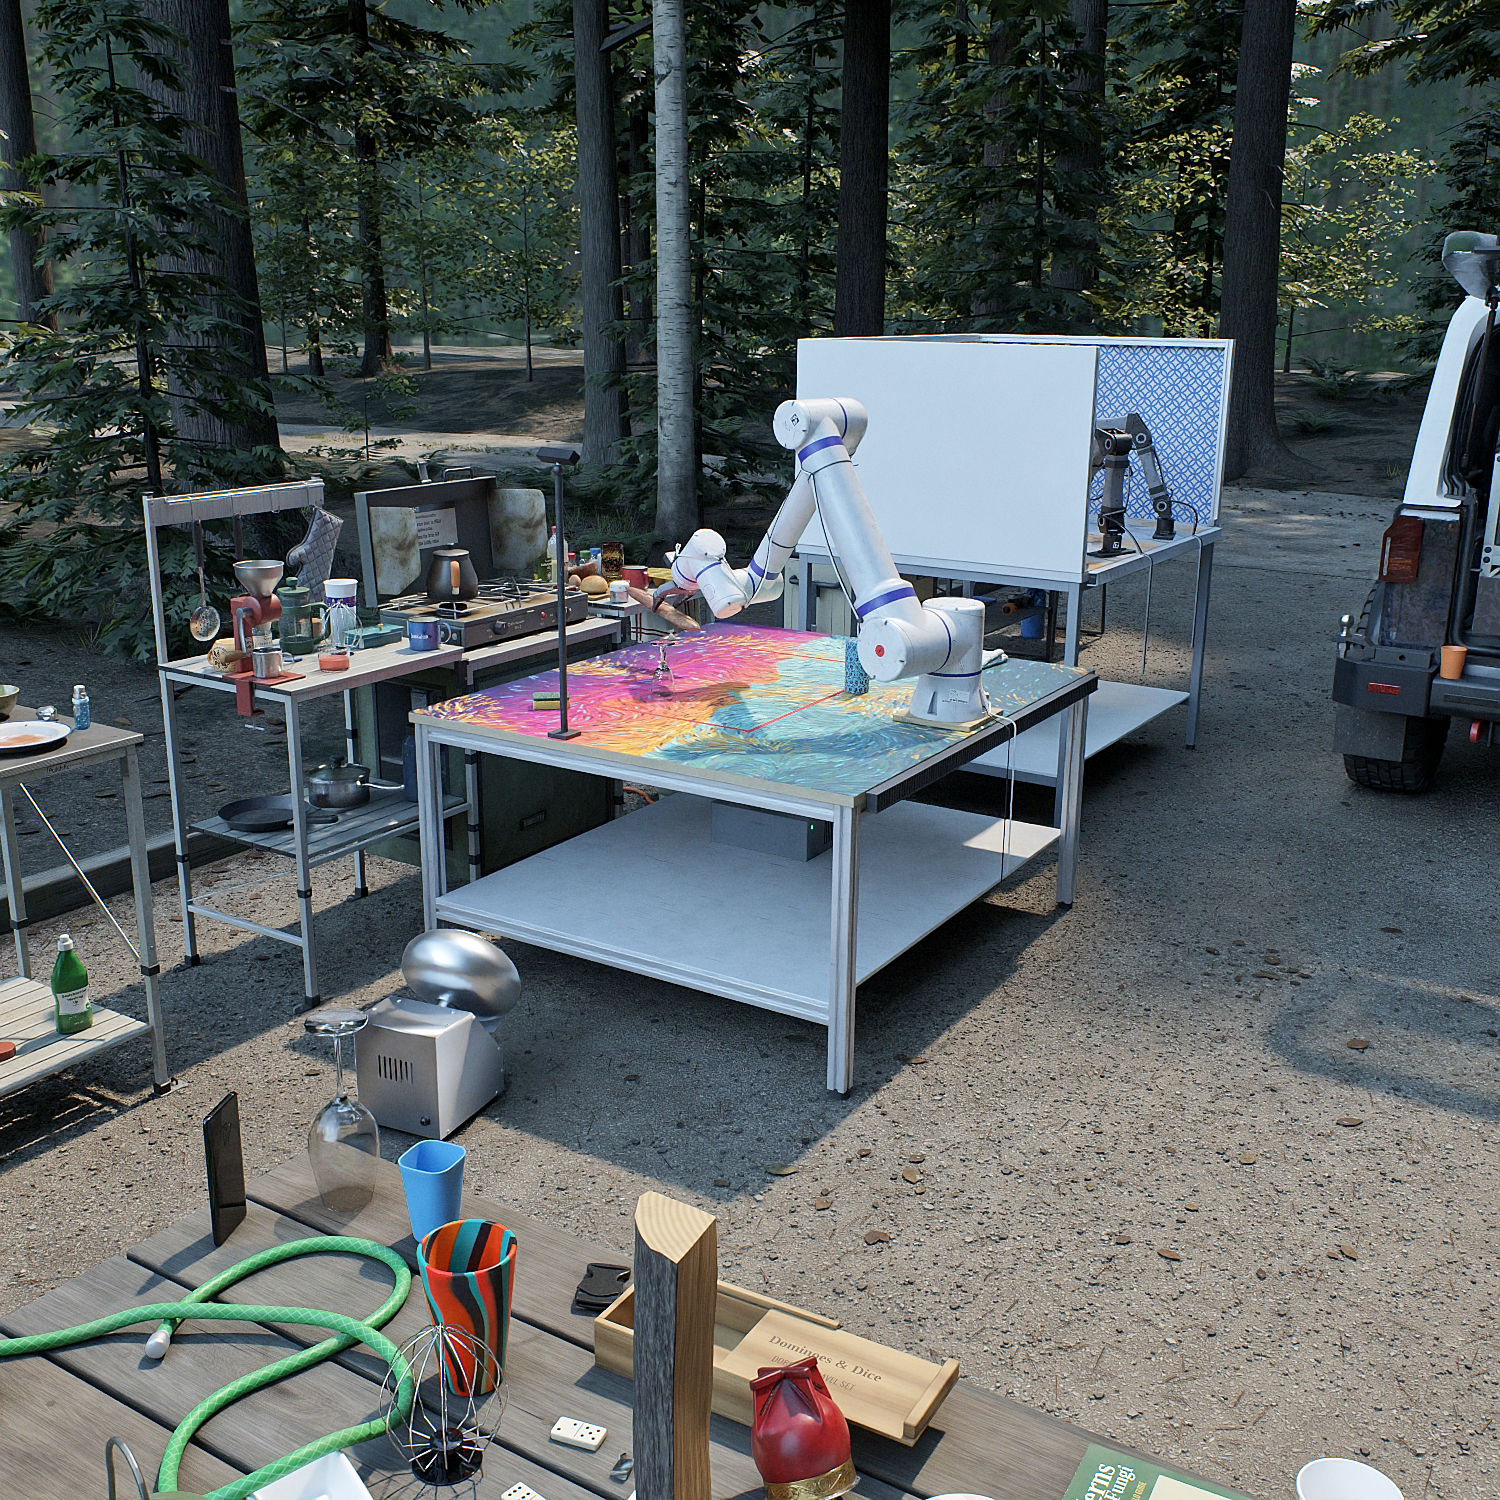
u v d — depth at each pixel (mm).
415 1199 1751
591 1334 1624
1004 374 5145
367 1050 3448
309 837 4162
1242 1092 3704
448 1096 3434
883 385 5392
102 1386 1547
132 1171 3326
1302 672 7920
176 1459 1426
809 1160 3393
